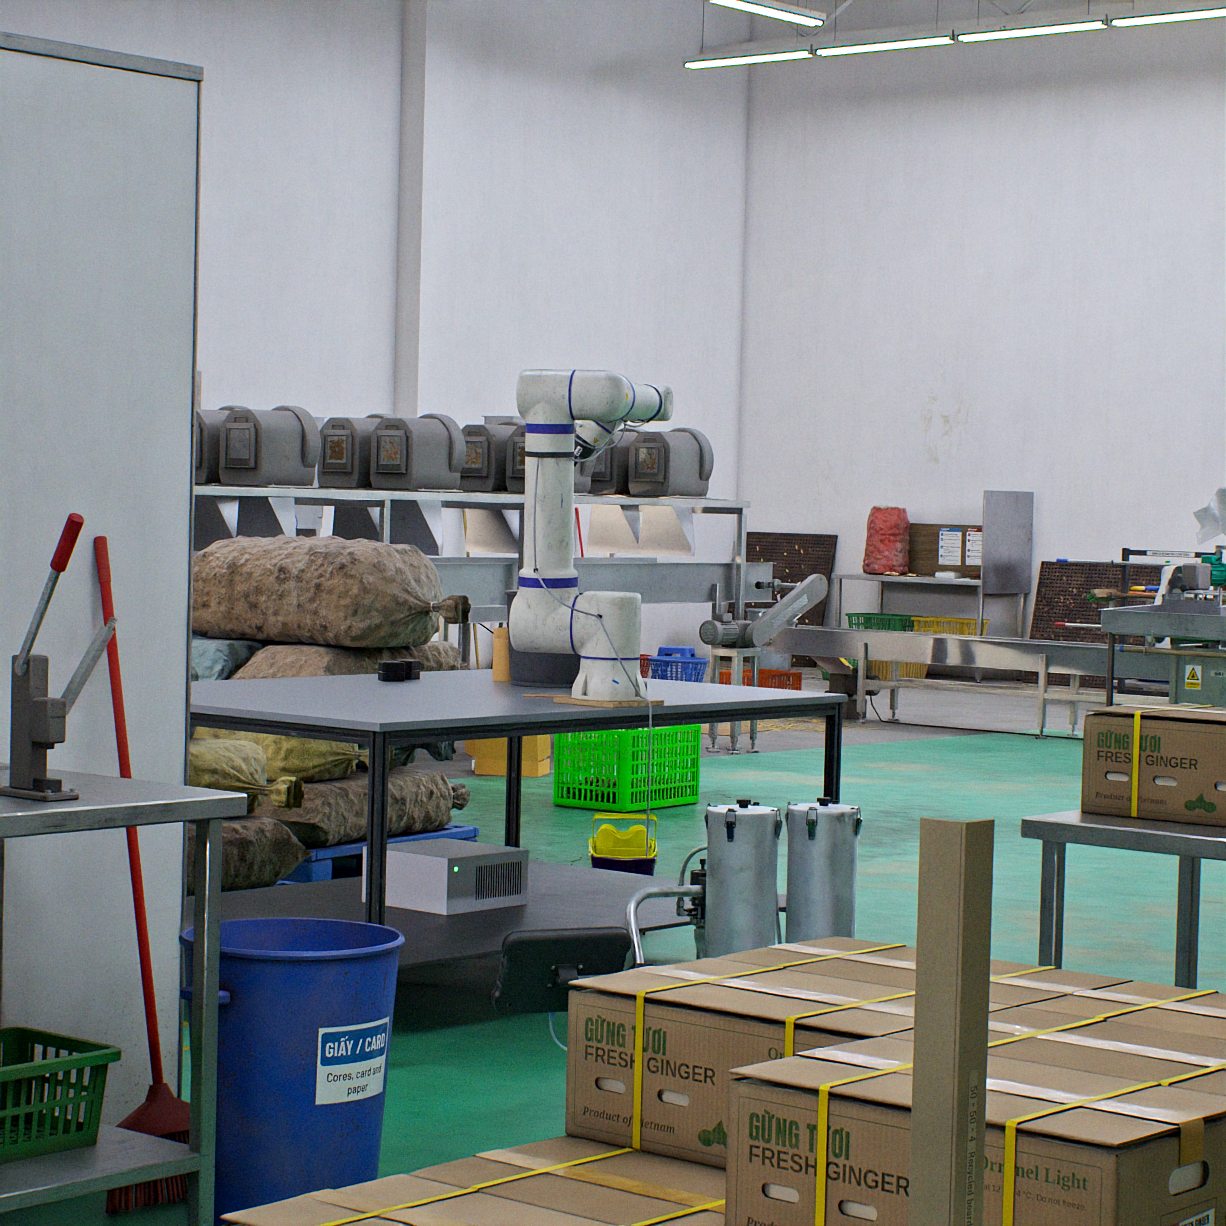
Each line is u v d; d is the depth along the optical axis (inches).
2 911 213.34
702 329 952.46
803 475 952.59
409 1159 234.72
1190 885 229.58
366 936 215.35
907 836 470.72
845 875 244.22
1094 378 880.38
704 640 610.15
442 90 839.24
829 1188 122.03
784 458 957.58
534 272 888.04
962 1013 103.19
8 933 218.28
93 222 221.23
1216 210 852.73
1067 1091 122.76
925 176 919.43
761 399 963.44
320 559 390.62
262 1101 202.86
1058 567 887.84
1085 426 882.68
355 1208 131.00
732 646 615.42
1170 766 213.13
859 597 938.63
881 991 146.34
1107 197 876.52
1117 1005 144.29
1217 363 853.23
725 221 959.03
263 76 798.96
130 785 200.96
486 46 866.84
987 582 876.60
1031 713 757.09
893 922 374.02
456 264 861.39
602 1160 142.02
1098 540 880.32
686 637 953.82
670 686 332.03
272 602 393.87
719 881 241.44
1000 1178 116.43
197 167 228.88
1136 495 871.54
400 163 840.53
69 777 205.31
